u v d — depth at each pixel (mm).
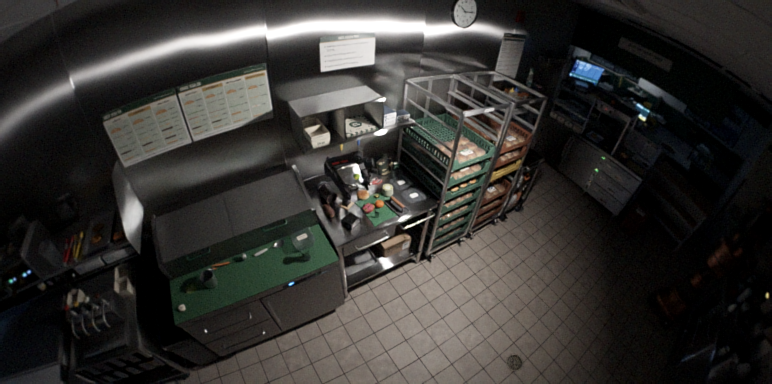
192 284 1607
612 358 2117
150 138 1393
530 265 3013
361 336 2353
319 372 2074
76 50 802
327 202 2239
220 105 1568
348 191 2157
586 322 2455
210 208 1809
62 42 715
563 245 3250
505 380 2069
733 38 430
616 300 2631
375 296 2665
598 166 3534
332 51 1765
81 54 836
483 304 2645
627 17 1679
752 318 1150
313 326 2381
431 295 2706
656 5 722
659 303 2328
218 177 1870
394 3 1746
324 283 2020
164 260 1520
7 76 531
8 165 738
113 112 1146
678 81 2506
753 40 304
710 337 1417
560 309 2587
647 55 2768
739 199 2599
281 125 1922
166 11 1029
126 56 1029
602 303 2614
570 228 3479
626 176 3137
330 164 1978
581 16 3393
